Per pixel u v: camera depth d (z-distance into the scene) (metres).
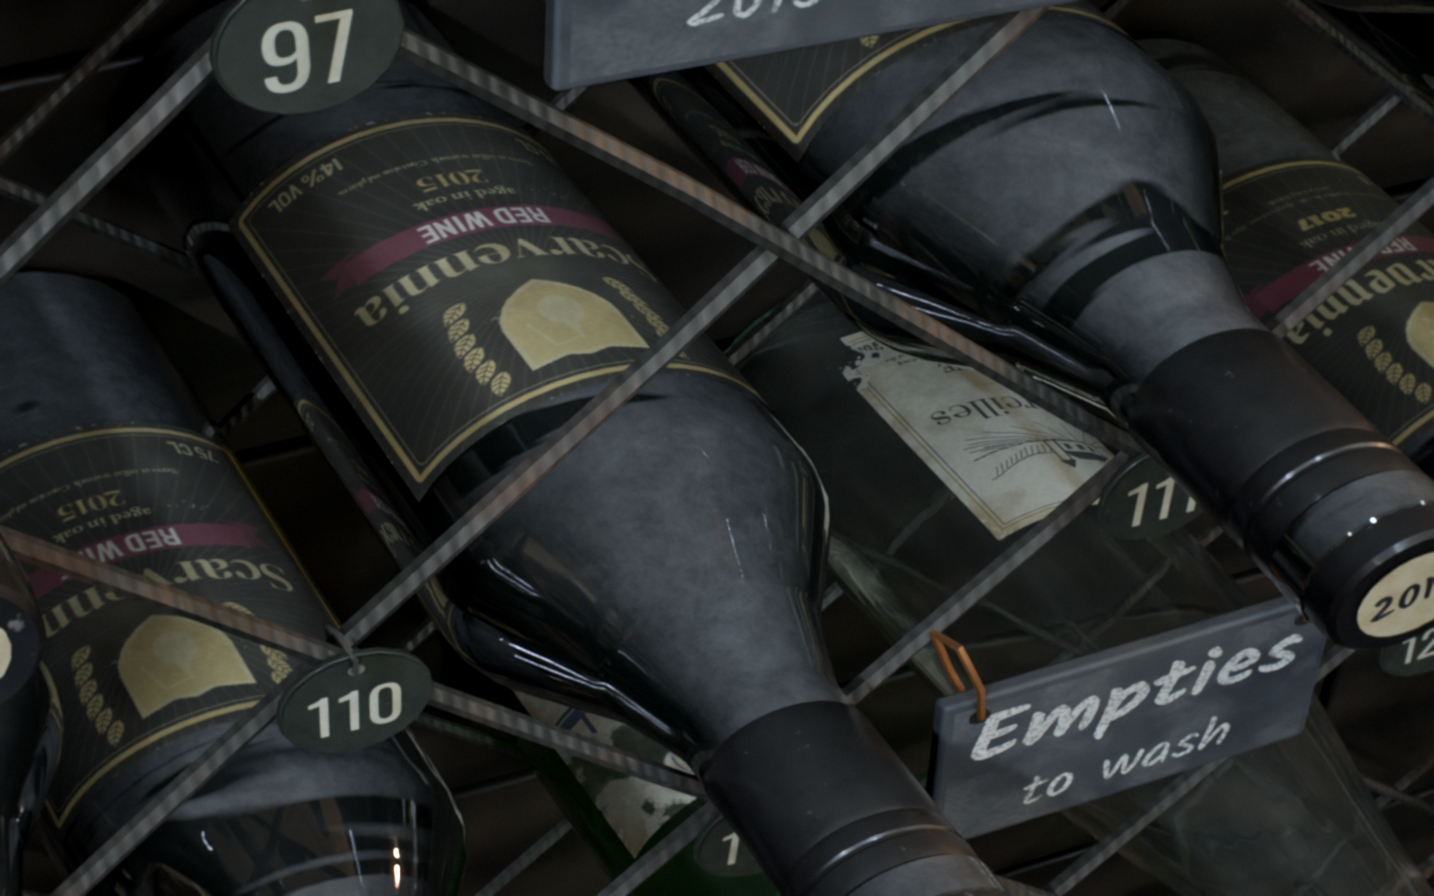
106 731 0.580
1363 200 0.726
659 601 0.532
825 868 0.496
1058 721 0.559
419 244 0.586
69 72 0.628
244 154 0.623
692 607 0.532
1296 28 0.811
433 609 0.558
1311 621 0.474
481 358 0.561
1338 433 0.476
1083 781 0.578
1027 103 0.515
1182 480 0.493
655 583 0.533
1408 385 0.676
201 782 0.492
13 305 0.673
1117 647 0.556
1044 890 0.626
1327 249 0.709
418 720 0.807
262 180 0.616
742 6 0.410
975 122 0.514
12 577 0.351
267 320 0.607
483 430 0.550
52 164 0.678
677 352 0.467
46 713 0.519
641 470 0.538
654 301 0.583
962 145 0.514
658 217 0.765
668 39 0.409
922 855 0.494
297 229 0.603
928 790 0.562
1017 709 0.551
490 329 0.565
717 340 0.813
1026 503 0.730
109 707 0.583
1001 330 0.519
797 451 0.562
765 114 0.543
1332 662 0.606
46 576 0.610
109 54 0.626
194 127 0.638
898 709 0.953
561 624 0.538
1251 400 0.484
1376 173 0.867
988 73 0.518
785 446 0.558
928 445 0.751
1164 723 0.575
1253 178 0.730
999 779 0.565
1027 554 0.539
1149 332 0.500
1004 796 0.570
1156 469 0.526
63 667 0.594
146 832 0.495
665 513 0.537
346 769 0.571
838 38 0.421
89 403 0.648
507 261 0.580
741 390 0.569
